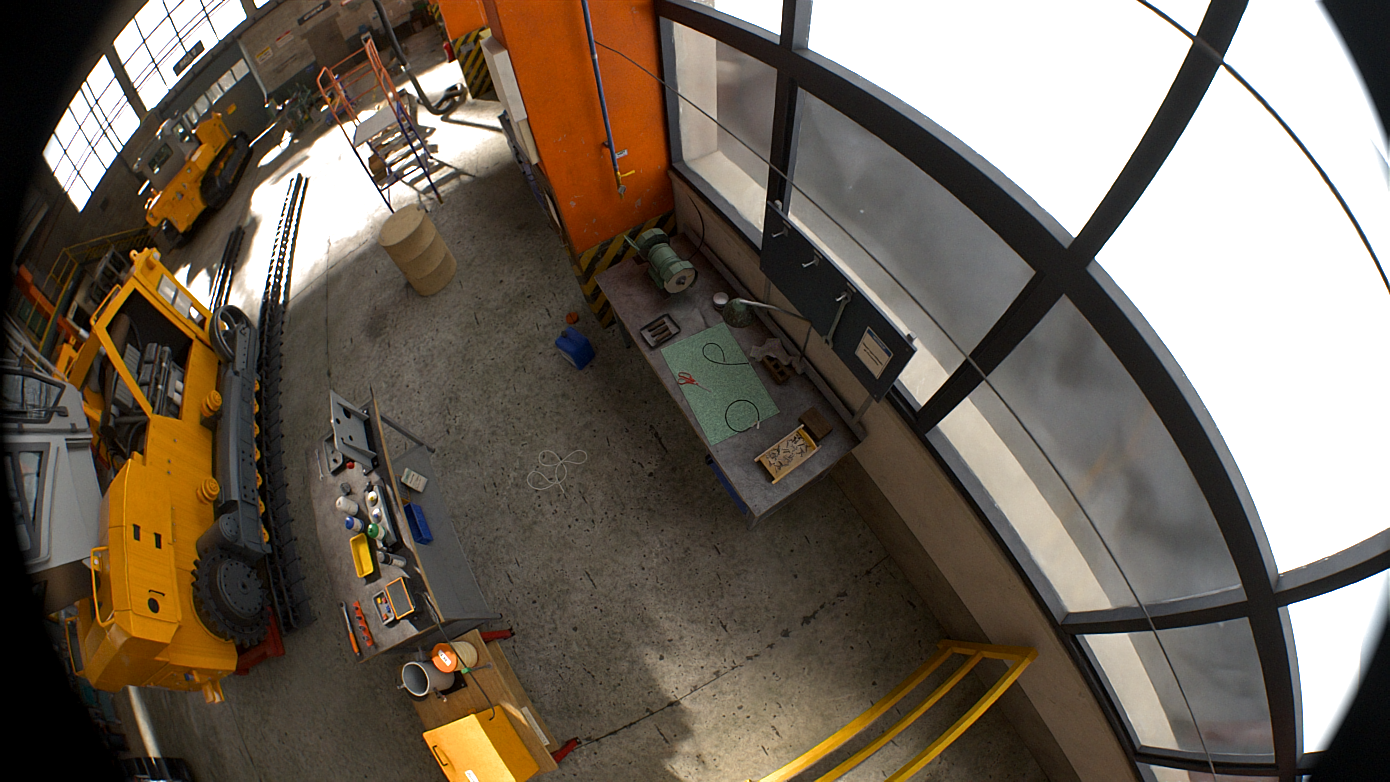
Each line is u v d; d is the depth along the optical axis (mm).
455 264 4060
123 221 4384
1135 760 902
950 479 1777
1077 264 821
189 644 1124
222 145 5520
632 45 1843
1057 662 1460
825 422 2297
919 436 1853
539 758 1791
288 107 6318
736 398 2416
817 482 3077
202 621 1380
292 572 2528
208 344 2715
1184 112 379
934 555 2238
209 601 1423
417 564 1978
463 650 1950
